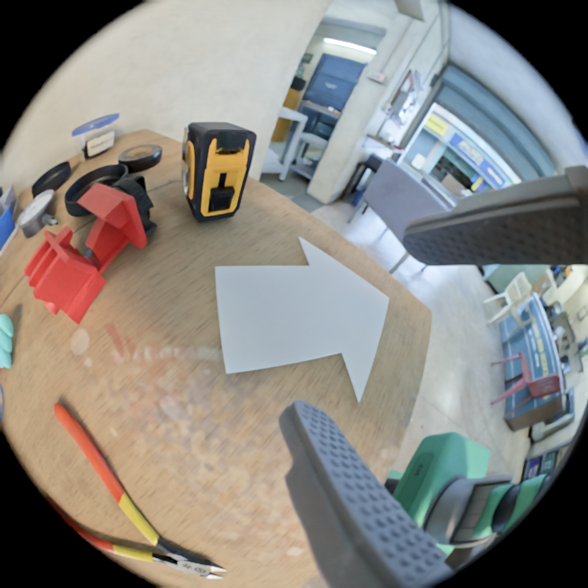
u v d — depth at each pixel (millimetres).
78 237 96
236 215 165
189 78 236
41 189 74
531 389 824
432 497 166
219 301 114
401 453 762
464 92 1268
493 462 755
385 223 1458
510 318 1915
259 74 354
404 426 104
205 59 212
